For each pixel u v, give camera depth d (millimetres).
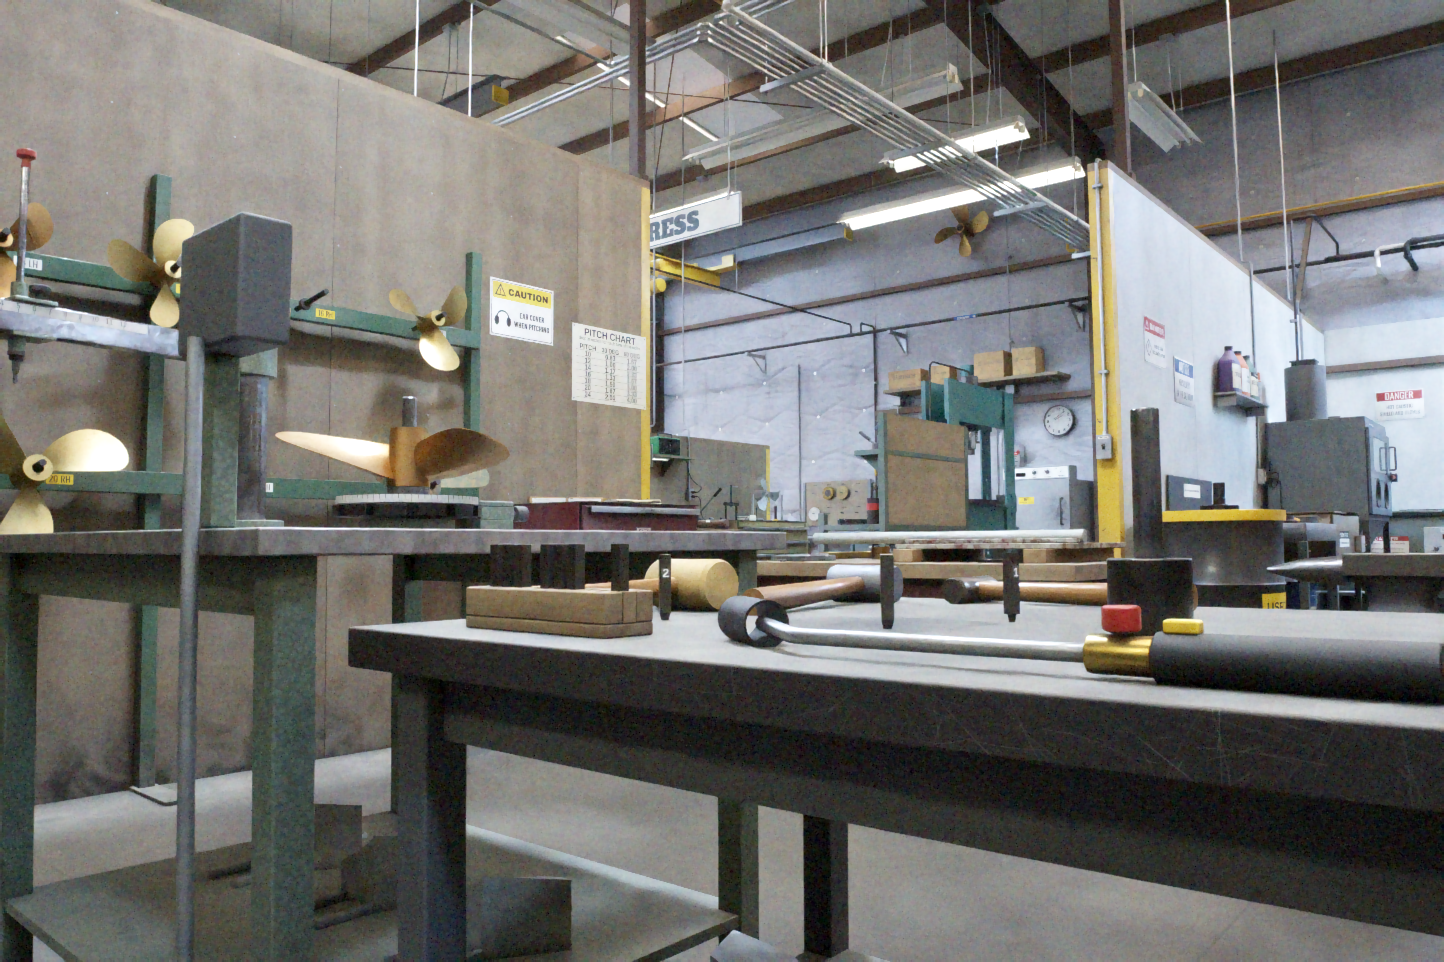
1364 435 6515
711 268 12983
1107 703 535
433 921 986
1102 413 4857
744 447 10026
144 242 3339
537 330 4594
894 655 745
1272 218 9161
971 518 7264
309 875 1109
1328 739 467
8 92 3048
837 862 1503
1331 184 8910
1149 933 2019
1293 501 6770
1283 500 6810
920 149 6802
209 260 1137
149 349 1862
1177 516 4665
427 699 994
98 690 3176
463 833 1017
